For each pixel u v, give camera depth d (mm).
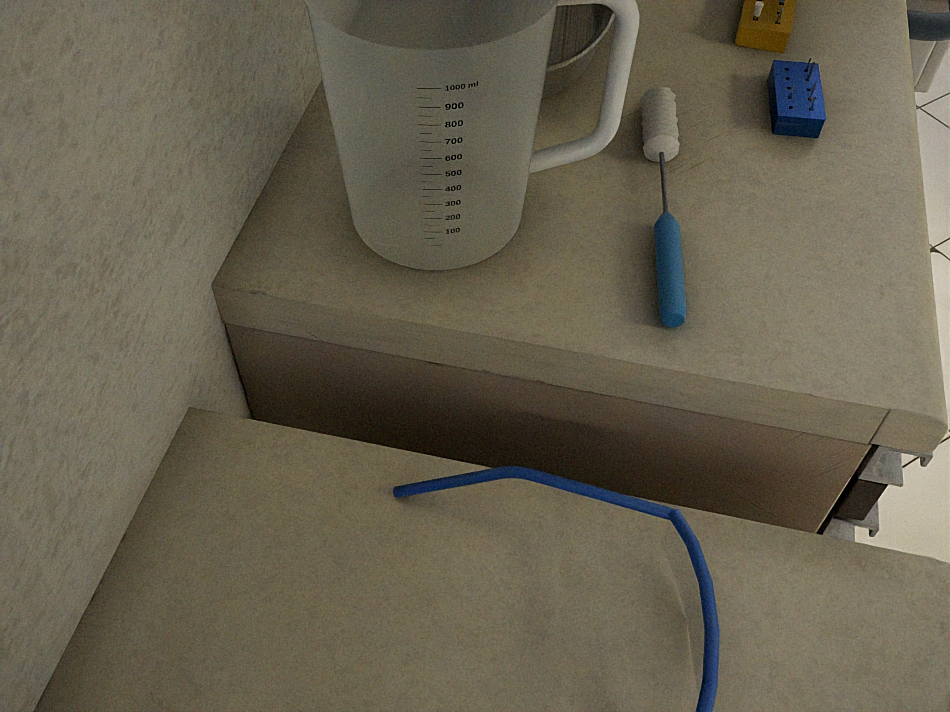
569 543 443
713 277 495
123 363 413
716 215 524
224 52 455
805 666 408
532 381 490
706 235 514
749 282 493
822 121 556
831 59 616
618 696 399
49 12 320
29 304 338
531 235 513
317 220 518
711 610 380
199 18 424
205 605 422
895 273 498
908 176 546
